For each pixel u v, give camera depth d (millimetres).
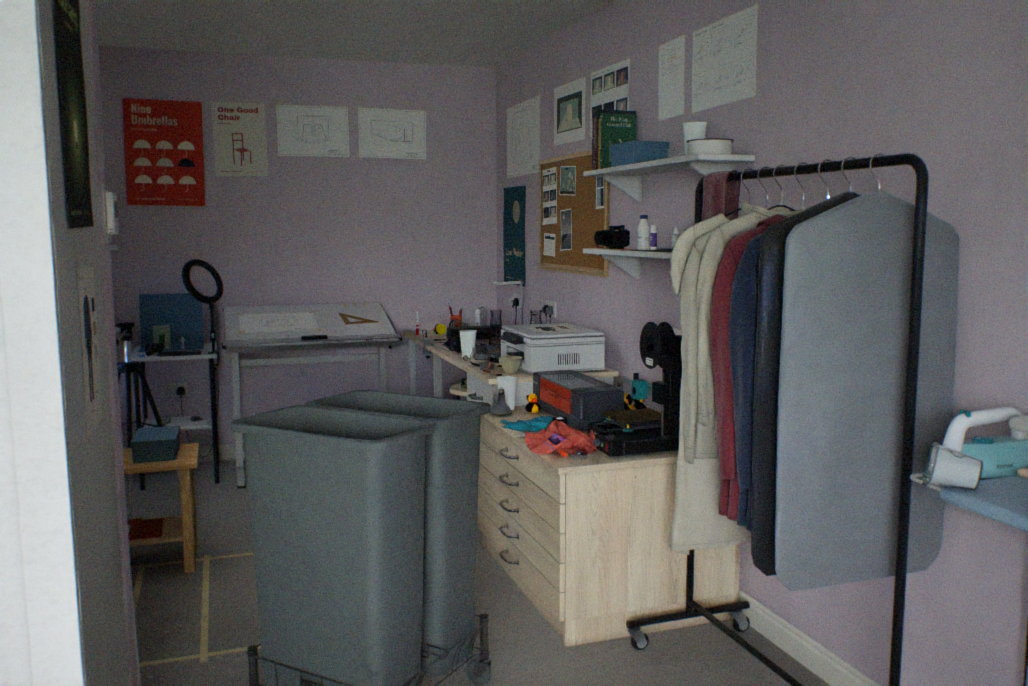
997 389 2061
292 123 5209
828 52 2573
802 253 1957
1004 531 2060
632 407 3618
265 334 4813
